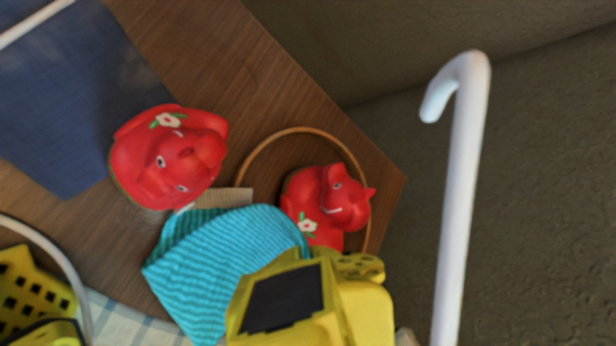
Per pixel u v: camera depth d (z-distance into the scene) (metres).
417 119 0.634
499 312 0.365
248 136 0.344
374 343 0.142
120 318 0.272
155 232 0.290
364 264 0.157
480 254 0.411
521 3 0.506
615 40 0.471
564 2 0.489
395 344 0.307
